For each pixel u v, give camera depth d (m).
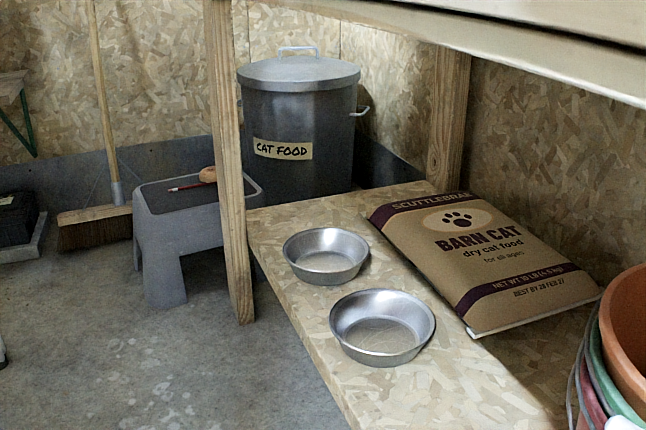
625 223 0.807
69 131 1.542
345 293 0.844
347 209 1.119
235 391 0.963
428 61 1.278
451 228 0.901
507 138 1.057
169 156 1.703
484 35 0.225
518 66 0.210
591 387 0.386
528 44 0.201
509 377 0.665
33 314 1.159
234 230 1.030
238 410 0.920
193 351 1.063
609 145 0.811
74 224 1.409
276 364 1.031
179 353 1.056
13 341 1.068
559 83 0.890
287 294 0.842
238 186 0.992
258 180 1.537
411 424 0.600
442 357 0.704
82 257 1.396
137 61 1.533
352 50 1.678
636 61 0.155
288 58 1.487
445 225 0.911
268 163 1.475
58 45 1.420
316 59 1.471
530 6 0.181
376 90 1.573
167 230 1.142
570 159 0.902
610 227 0.840
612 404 0.341
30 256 1.377
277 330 1.127
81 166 1.602
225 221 1.047
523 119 1.000
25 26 1.358
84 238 1.429
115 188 1.433
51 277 1.304
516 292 0.729
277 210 1.116
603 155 0.828
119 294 1.241
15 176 1.528
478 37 0.230
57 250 1.430
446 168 1.171
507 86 1.024
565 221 0.941
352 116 1.488
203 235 1.186
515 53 0.209
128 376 0.990
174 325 1.138
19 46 1.375
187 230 1.164
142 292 1.251
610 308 0.410
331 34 1.731
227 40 0.864
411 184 1.239
